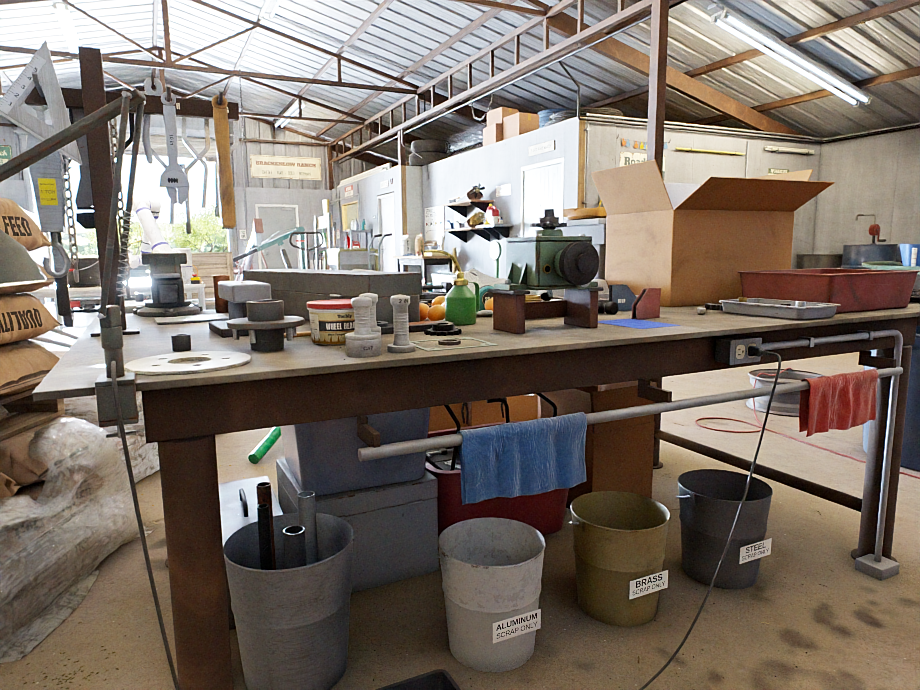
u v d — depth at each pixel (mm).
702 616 1686
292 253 14677
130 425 2957
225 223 1483
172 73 12293
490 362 1241
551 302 1508
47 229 1441
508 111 8878
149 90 1477
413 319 1548
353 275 1493
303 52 9743
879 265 4245
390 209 11603
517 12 6569
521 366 1274
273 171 14320
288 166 14449
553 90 9149
